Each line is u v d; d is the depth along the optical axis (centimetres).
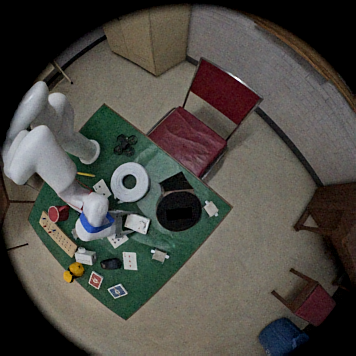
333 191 126.4
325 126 98.5
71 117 49.4
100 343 133.3
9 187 133.8
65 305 133.8
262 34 70.3
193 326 144.6
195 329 144.5
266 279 152.3
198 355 142.1
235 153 155.4
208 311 146.7
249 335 147.9
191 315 145.3
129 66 152.9
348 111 66.8
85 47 140.0
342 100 65.2
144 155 78.0
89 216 42.8
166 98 153.6
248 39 83.5
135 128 78.4
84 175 75.4
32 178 138.9
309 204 153.4
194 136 106.6
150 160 78.1
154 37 94.2
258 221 154.1
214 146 107.1
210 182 152.5
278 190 157.0
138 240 76.0
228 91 78.7
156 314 142.9
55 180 29.7
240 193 154.0
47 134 24.0
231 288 149.4
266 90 122.7
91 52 150.5
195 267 148.2
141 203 76.9
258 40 78.4
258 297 150.8
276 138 159.7
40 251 135.6
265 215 154.8
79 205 43.8
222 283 149.1
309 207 149.9
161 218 66.9
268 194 156.0
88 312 136.4
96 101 148.5
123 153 77.4
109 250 74.7
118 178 71.1
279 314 151.6
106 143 76.9
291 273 154.6
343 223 90.4
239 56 107.6
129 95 151.2
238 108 84.2
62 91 145.6
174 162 78.8
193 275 147.7
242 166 155.3
